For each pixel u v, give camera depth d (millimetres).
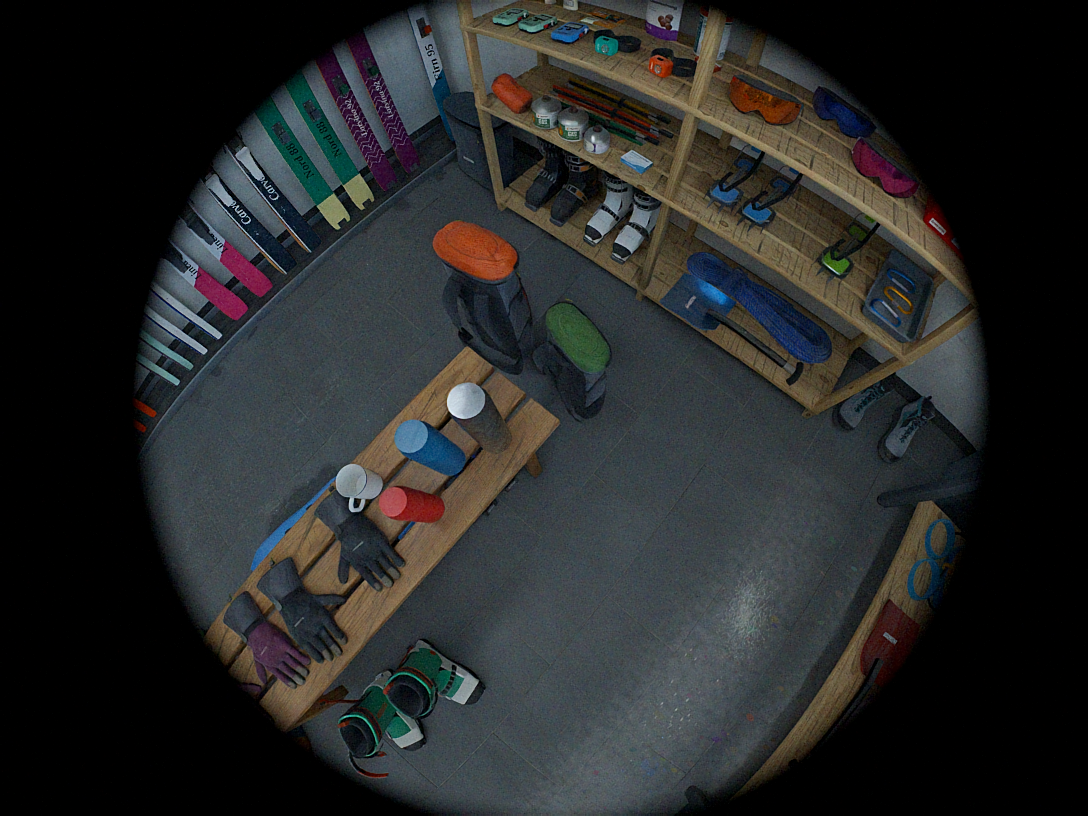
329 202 1698
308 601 826
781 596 1243
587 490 1380
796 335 1415
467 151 1674
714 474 1390
